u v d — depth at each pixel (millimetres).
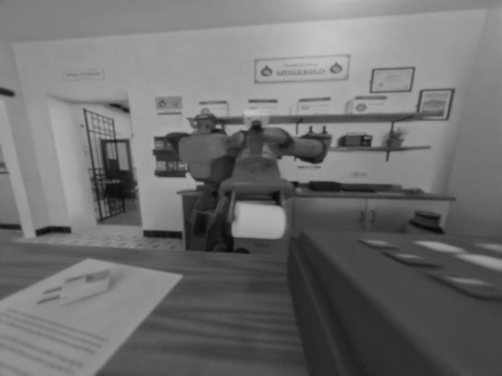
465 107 1407
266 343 160
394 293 78
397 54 1389
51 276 253
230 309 198
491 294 75
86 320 182
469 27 1314
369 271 100
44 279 247
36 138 1835
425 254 131
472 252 138
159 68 1585
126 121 4683
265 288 232
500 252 137
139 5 1273
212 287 233
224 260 299
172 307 200
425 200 1148
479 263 112
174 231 1866
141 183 1812
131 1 1242
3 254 315
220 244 765
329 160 1587
